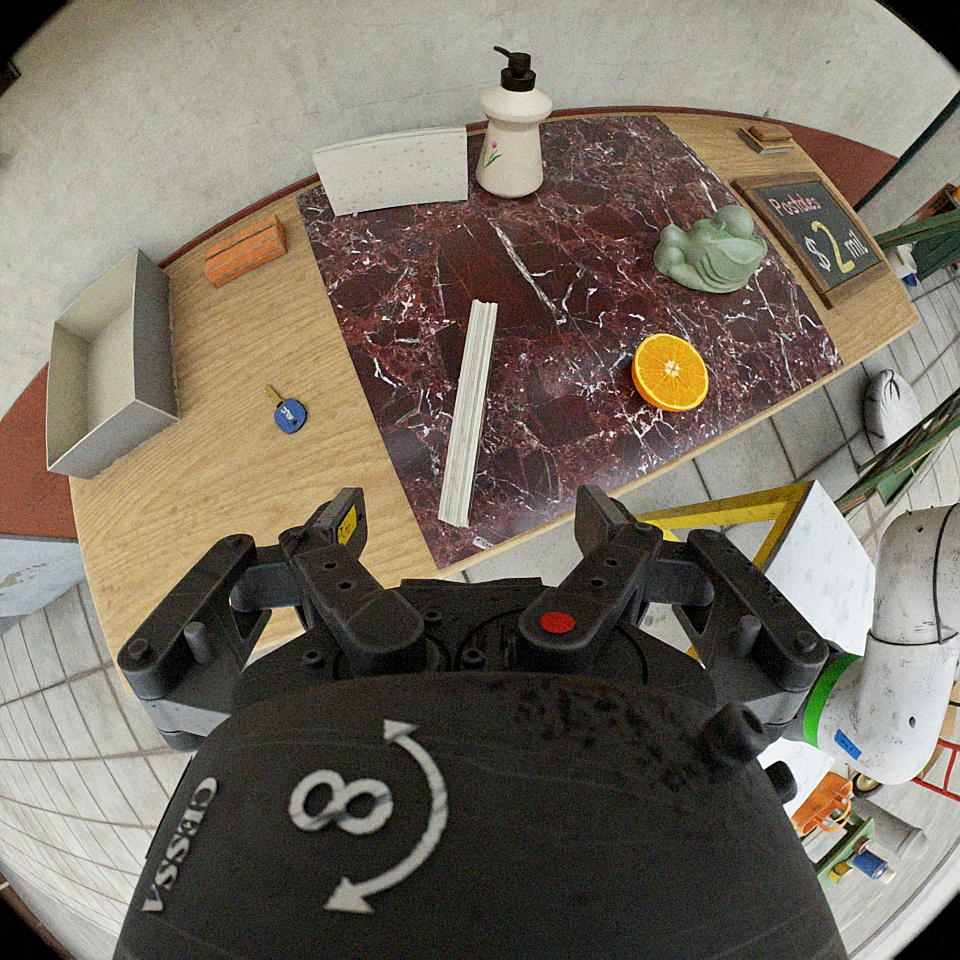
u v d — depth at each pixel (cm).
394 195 36.5
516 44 28.2
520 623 6.2
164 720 5.5
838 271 38.1
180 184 29.2
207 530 34.1
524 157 32.5
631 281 37.3
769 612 6.9
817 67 25.7
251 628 9.6
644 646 6.7
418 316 36.5
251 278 37.6
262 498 34.5
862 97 29.0
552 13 23.7
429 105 35.0
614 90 37.9
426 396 35.5
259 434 35.3
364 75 27.5
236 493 34.5
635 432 35.2
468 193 38.7
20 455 44.3
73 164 16.5
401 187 35.5
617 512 12.4
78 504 34.2
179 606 7.2
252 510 34.4
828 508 44.6
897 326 38.4
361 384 35.6
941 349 135.6
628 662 6.3
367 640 5.8
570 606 6.6
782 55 25.8
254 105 25.1
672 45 28.6
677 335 36.6
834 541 44.0
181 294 37.6
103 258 30.3
